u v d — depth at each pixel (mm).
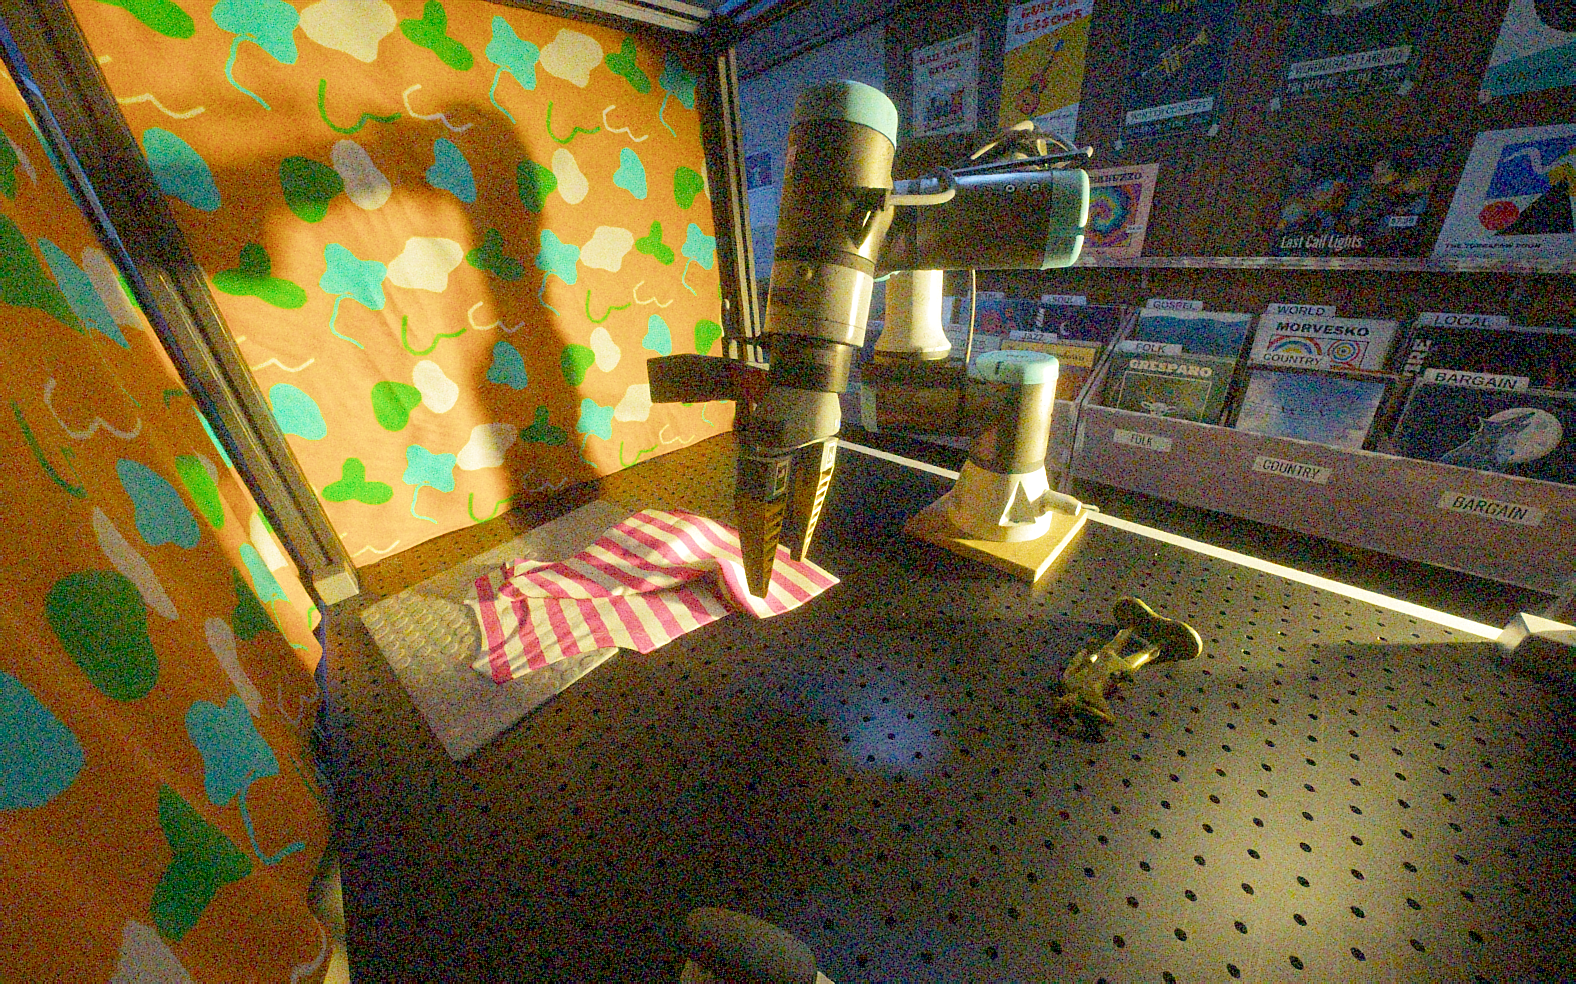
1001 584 529
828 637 475
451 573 608
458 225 617
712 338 958
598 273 771
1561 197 981
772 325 286
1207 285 1547
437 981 241
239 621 354
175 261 424
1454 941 220
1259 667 395
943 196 281
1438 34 1033
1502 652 375
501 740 383
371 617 532
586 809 329
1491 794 280
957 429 558
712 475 846
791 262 271
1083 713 373
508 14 584
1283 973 220
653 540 617
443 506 703
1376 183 1186
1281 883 255
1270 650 410
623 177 749
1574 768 287
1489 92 1012
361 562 641
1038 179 295
